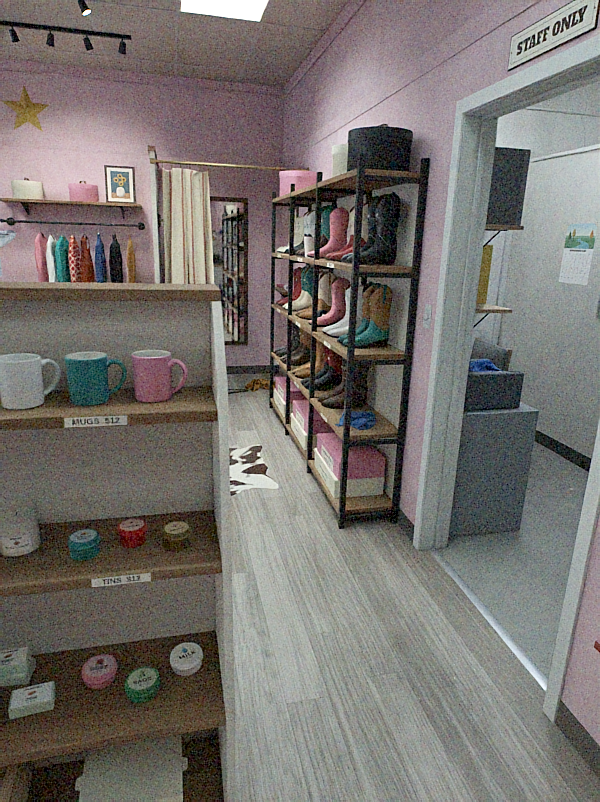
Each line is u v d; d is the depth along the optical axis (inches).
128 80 204.47
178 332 47.11
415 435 109.86
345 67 143.63
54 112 202.57
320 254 138.48
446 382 100.25
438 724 70.20
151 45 176.23
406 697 74.21
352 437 112.85
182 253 180.70
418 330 106.71
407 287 110.24
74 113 204.21
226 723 46.33
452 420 102.35
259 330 244.77
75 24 160.62
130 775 52.07
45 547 45.34
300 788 61.41
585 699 65.54
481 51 81.97
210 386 48.79
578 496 136.37
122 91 205.89
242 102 216.72
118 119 208.21
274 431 175.43
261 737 67.54
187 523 46.67
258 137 221.75
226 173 222.85
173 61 191.63
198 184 177.86
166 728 45.20
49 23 160.51
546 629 88.36
